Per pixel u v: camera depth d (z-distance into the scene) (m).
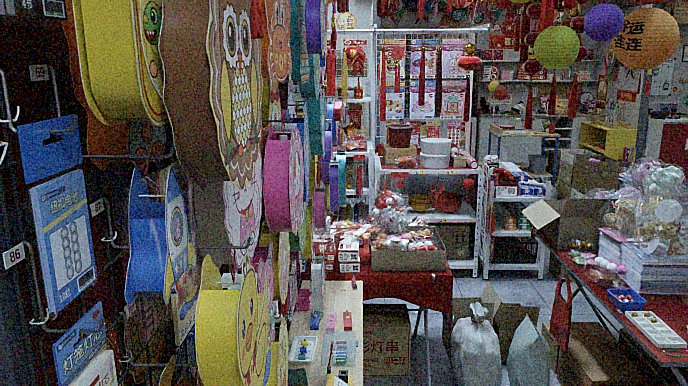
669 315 2.241
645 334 2.079
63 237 0.461
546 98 8.889
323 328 2.201
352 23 8.774
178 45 0.471
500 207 4.677
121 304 0.755
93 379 0.499
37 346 0.557
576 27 4.154
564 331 2.762
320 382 1.838
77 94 0.532
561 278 2.772
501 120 8.523
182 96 0.485
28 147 0.415
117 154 0.566
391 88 4.666
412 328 3.648
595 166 5.245
